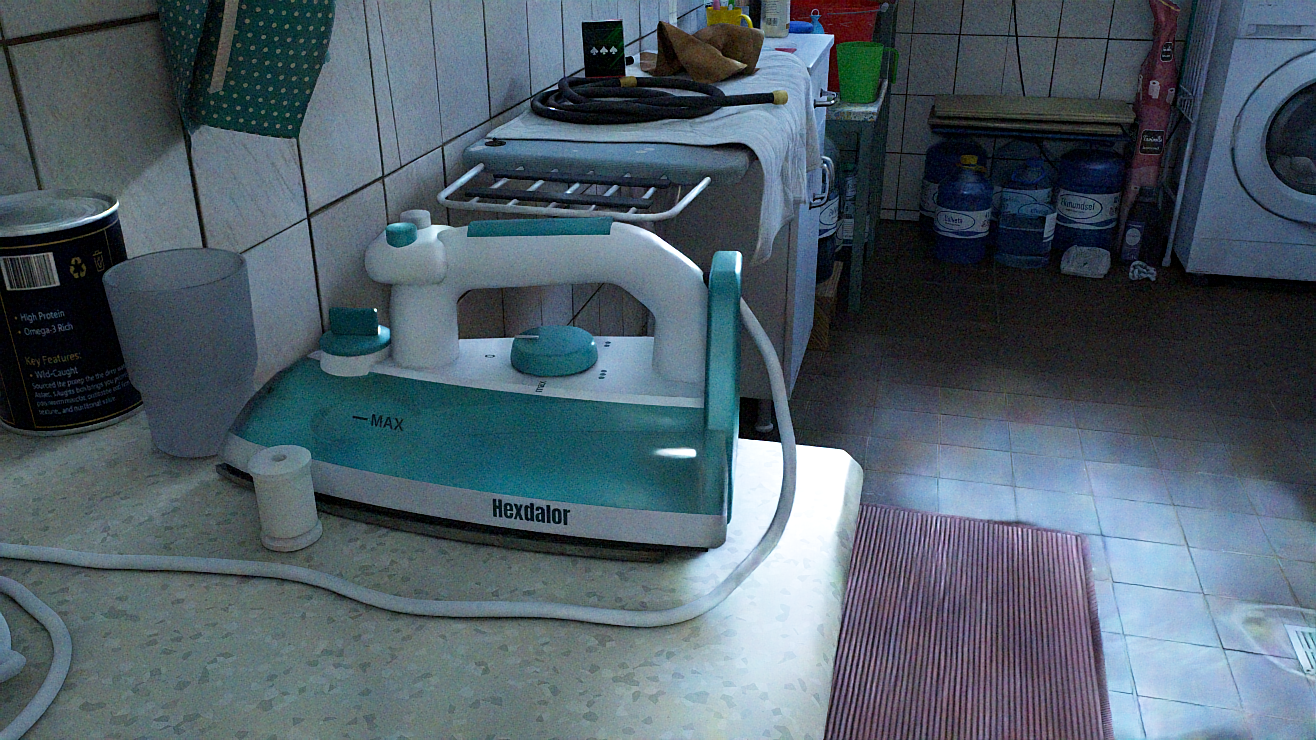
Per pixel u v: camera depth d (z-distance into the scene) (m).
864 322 3.120
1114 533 2.130
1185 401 2.657
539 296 1.742
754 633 0.460
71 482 0.575
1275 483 2.303
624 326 2.275
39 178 0.741
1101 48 3.629
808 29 2.718
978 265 3.566
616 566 0.505
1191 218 3.363
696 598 0.483
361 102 1.142
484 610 0.467
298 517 0.511
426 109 1.289
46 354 0.603
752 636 0.459
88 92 0.774
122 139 0.811
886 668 1.764
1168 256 3.540
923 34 3.743
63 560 0.504
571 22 1.764
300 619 0.469
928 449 2.438
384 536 0.528
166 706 0.421
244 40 0.818
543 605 0.468
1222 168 3.228
